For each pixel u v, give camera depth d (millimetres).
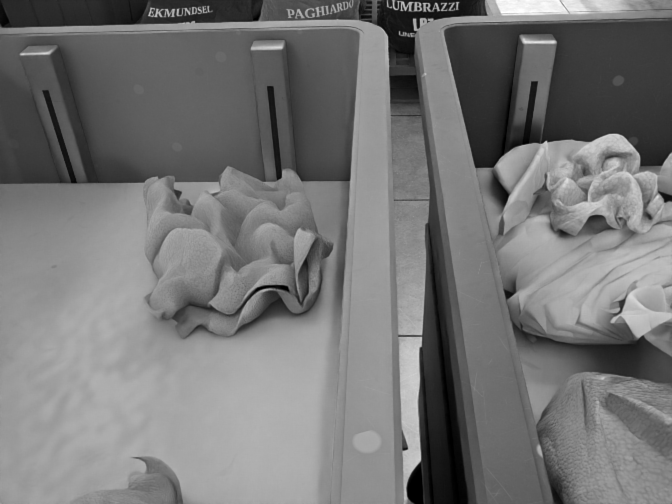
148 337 667
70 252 791
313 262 654
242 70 851
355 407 337
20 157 946
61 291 732
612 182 646
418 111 2561
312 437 561
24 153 942
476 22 804
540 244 640
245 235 733
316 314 684
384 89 655
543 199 736
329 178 938
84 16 2654
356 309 397
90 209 866
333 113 879
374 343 373
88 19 2662
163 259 681
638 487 429
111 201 880
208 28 828
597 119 863
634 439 451
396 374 357
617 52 811
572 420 488
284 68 816
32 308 711
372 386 348
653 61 815
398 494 298
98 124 908
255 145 914
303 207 737
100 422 583
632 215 629
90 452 558
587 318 566
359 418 331
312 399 594
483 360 359
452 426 637
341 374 357
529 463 306
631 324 466
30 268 769
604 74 828
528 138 851
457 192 497
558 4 3543
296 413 582
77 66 860
